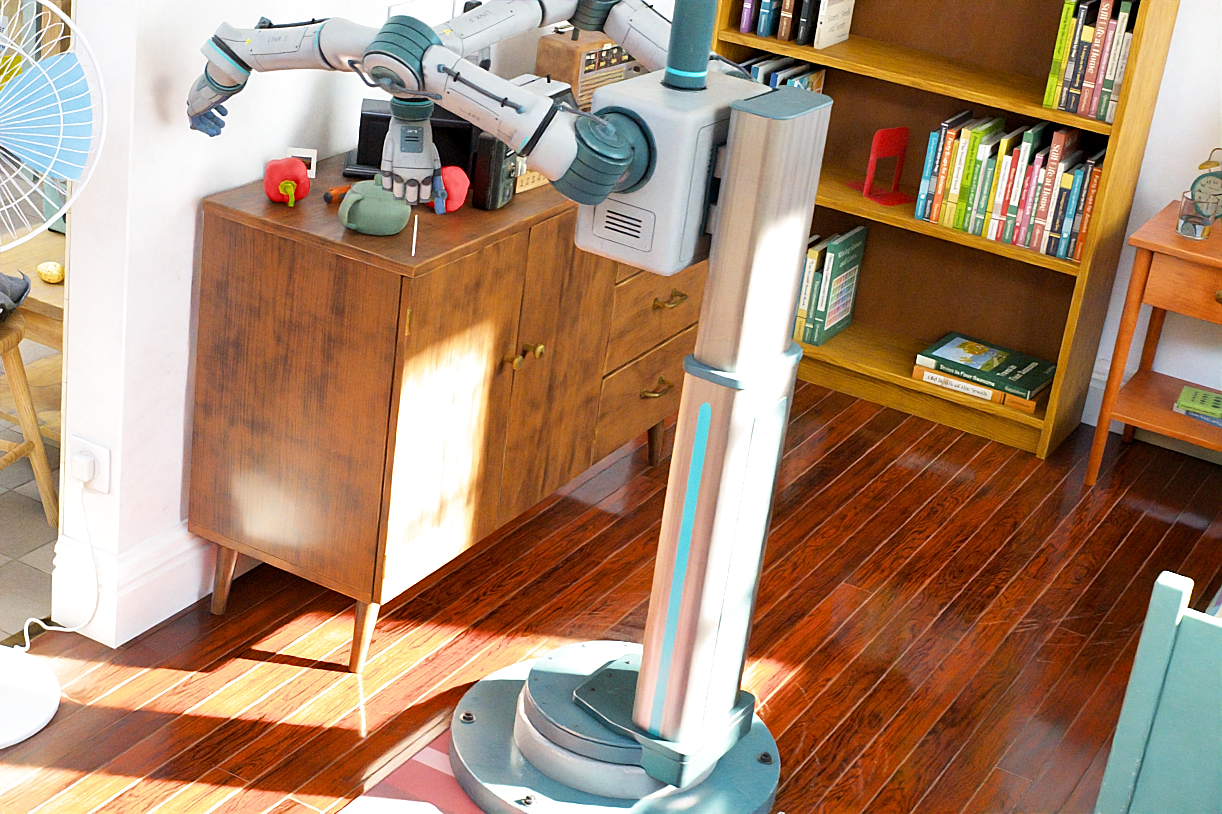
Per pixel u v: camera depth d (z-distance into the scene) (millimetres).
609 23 3190
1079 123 4498
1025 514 4479
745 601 3186
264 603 3737
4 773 3167
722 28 4870
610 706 3250
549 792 3205
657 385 4215
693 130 2832
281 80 3507
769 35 4864
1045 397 4867
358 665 3550
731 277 2902
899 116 4993
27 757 3213
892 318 5161
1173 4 4536
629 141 2830
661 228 2892
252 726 3368
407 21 2797
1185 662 2888
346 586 3471
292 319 3357
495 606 3829
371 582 3441
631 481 4394
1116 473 4744
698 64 2919
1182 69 4658
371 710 3455
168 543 3593
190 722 3357
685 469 3019
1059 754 3587
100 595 3513
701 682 3145
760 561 3193
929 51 4907
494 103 2784
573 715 3243
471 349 3459
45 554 3804
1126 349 4525
